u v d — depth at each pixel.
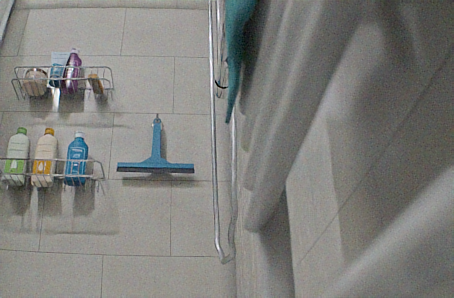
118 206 1.547
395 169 0.402
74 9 1.932
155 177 1.608
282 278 0.426
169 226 1.532
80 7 1.940
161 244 1.501
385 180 0.422
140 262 1.467
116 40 1.869
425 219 0.120
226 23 0.549
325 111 0.606
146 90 1.768
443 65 0.322
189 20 1.949
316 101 0.279
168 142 1.674
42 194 1.540
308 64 0.254
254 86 0.416
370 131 0.459
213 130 1.333
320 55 0.244
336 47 0.238
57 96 1.693
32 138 1.633
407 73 0.380
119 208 1.544
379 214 0.432
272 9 0.339
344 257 0.521
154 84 1.784
